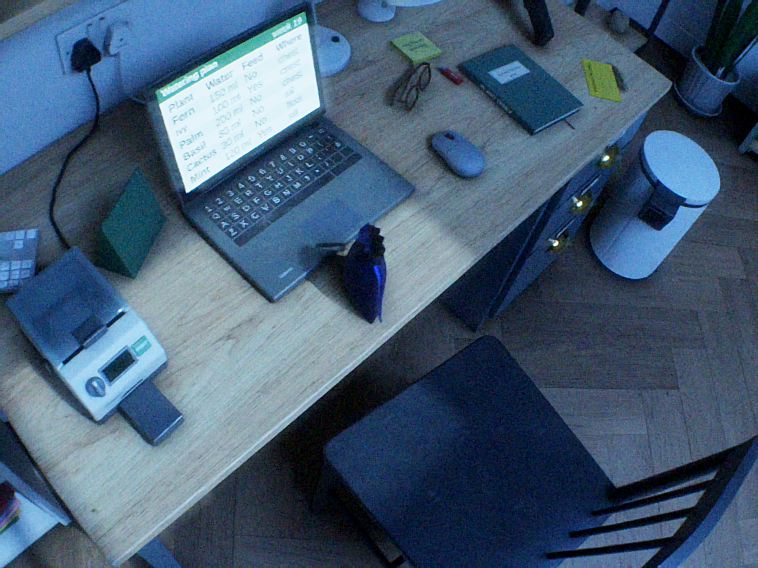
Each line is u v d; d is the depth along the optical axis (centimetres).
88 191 103.9
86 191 103.8
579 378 185.2
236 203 104.8
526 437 124.4
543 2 136.9
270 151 111.6
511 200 116.1
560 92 131.4
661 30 283.3
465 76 131.9
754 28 219.5
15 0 66.1
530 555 112.4
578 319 195.5
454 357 131.0
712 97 249.7
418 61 131.4
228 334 94.9
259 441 87.6
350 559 150.6
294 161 111.0
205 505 151.8
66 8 92.4
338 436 119.2
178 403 88.4
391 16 138.0
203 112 96.1
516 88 129.6
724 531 165.9
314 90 111.8
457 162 114.9
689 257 216.1
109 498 79.8
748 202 237.2
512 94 128.4
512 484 119.1
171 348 92.3
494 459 121.2
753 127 241.1
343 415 169.5
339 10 137.7
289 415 90.2
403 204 111.9
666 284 208.1
